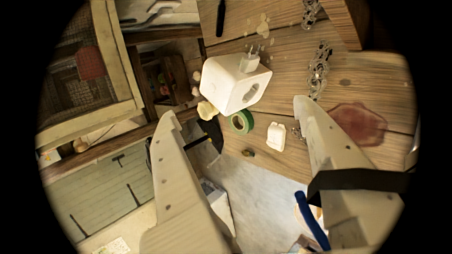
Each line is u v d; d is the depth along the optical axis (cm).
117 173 194.7
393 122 18.3
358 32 9.4
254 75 24.8
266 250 229.1
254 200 199.4
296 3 21.1
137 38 63.0
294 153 31.6
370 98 19.4
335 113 23.5
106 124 32.4
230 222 256.7
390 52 10.1
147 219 231.8
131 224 215.9
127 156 200.1
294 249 146.9
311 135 6.9
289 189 150.3
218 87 24.8
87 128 30.1
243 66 23.7
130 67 31.4
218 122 189.9
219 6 28.5
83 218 172.3
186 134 252.7
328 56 21.0
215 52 36.2
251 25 27.5
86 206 173.9
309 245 158.8
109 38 28.1
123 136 66.6
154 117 78.7
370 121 20.3
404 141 17.9
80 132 29.3
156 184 5.7
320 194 6.2
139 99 33.8
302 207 6.5
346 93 21.4
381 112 19.0
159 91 133.4
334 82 22.0
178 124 8.8
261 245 233.7
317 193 6.5
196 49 90.0
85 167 169.2
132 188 210.3
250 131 38.0
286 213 166.1
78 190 166.4
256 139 37.6
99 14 25.8
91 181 175.3
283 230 180.9
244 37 29.6
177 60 100.1
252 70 25.3
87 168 170.8
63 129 25.4
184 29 75.7
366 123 20.8
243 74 24.1
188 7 55.3
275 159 35.8
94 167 175.8
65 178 155.7
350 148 5.5
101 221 187.7
